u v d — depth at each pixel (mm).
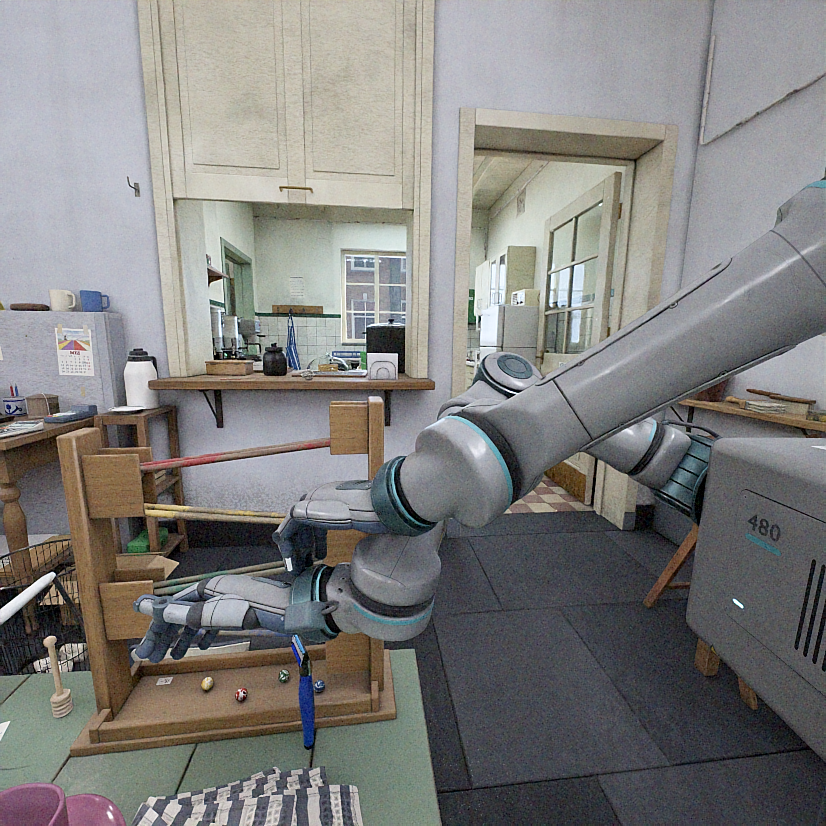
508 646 1491
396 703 542
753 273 178
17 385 1826
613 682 1339
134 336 1956
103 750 466
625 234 2364
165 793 428
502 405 259
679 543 2246
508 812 957
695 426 549
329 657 530
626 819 944
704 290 191
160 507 486
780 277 172
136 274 1909
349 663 535
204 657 572
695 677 1358
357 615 335
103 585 470
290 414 2106
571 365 232
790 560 358
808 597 341
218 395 2037
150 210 1869
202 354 2149
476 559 2094
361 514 324
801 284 169
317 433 2139
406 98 1873
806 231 167
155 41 1715
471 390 543
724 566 433
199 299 2113
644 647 1493
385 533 334
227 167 1847
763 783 1025
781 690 366
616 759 1084
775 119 1694
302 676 457
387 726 509
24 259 1846
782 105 1665
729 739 1142
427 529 319
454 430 264
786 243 171
